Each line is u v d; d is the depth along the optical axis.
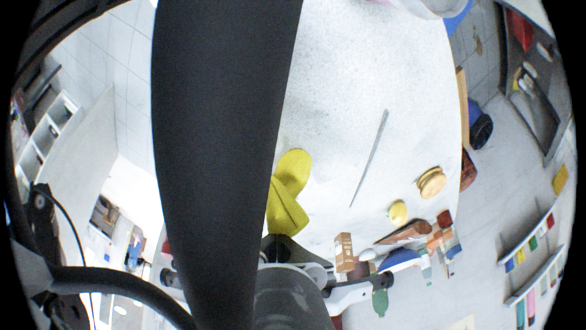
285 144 0.269
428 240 0.530
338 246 0.504
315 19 0.146
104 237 2.020
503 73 0.495
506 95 0.505
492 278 0.407
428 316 0.718
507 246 0.375
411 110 0.211
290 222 0.182
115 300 4.819
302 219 0.181
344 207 0.403
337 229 0.496
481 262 0.543
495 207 0.566
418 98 0.195
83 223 0.701
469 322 0.415
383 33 0.146
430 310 0.731
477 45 0.504
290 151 0.275
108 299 4.115
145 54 0.715
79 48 0.411
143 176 1.623
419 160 0.283
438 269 0.831
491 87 0.649
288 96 0.212
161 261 1.334
